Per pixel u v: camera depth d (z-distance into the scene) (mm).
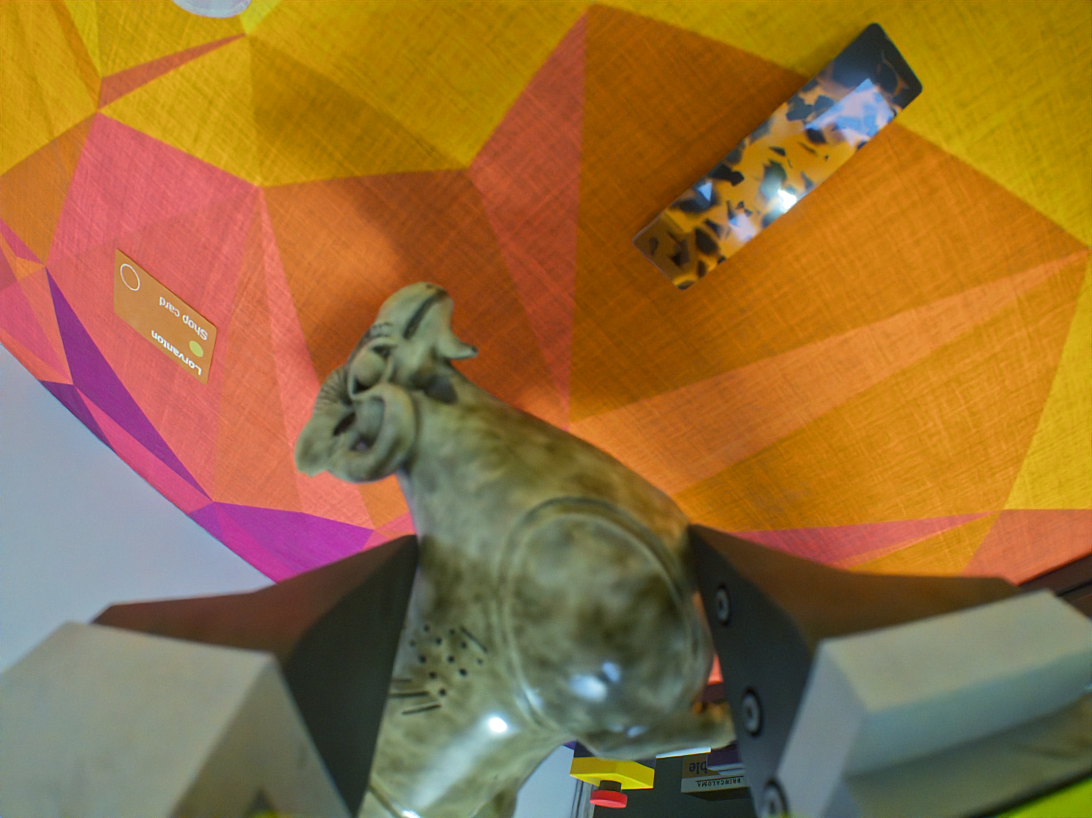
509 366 216
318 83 152
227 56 148
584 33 131
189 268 216
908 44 109
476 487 102
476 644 94
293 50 145
